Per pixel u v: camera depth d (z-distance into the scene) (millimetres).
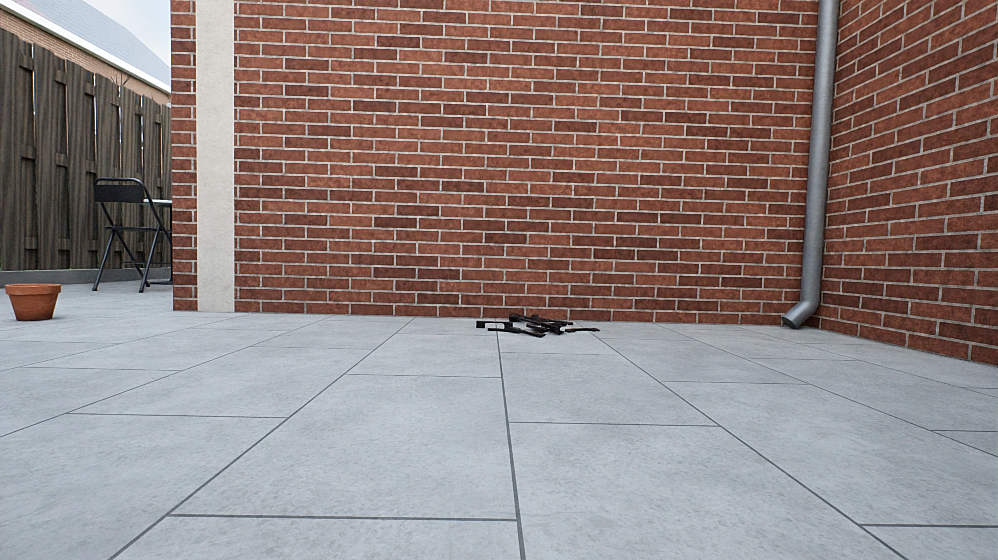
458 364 1219
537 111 2127
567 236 2161
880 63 1830
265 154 2107
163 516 485
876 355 1520
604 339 1683
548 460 648
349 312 2156
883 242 1793
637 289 2183
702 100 2142
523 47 2109
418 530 473
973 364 1416
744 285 2195
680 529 488
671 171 2157
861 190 1906
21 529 456
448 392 962
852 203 1952
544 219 2154
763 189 2172
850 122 1975
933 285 1587
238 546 439
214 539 448
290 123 2102
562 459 652
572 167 2144
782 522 507
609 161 2147
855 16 1963
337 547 442
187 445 663
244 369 1104
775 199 2176
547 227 2157
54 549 427
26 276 3179
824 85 2030
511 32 2104
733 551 453
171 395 890
